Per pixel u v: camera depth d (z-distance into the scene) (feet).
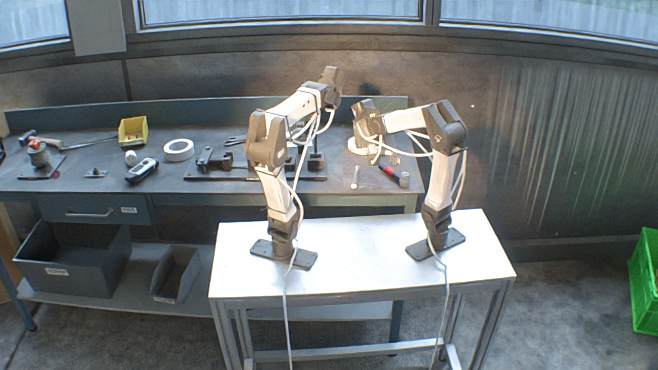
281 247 4.664
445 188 4.493
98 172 5.681
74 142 6.465
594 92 6.842
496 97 6.983
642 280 7.184
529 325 7.260
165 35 6.573
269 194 4.338
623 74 6.637
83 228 7.507
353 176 5.485
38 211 7.517
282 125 3.931
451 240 4.926
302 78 6.918
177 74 6.893
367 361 6.865
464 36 6.508
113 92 7.041
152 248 7.793
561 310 7.468
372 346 6.557
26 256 6.708
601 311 7.344
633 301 7.398
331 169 5.714
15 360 6.499
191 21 6.699
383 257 4.786
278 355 6.442
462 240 4.930
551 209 8.072
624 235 8.384
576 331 7.041
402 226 5.195
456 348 6.988
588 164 7.555
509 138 7.347
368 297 4.473
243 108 6.639
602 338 6.841
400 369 6.716
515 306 7.640
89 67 6.807
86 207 5.520
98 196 5.426
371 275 4.574
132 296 6.845
